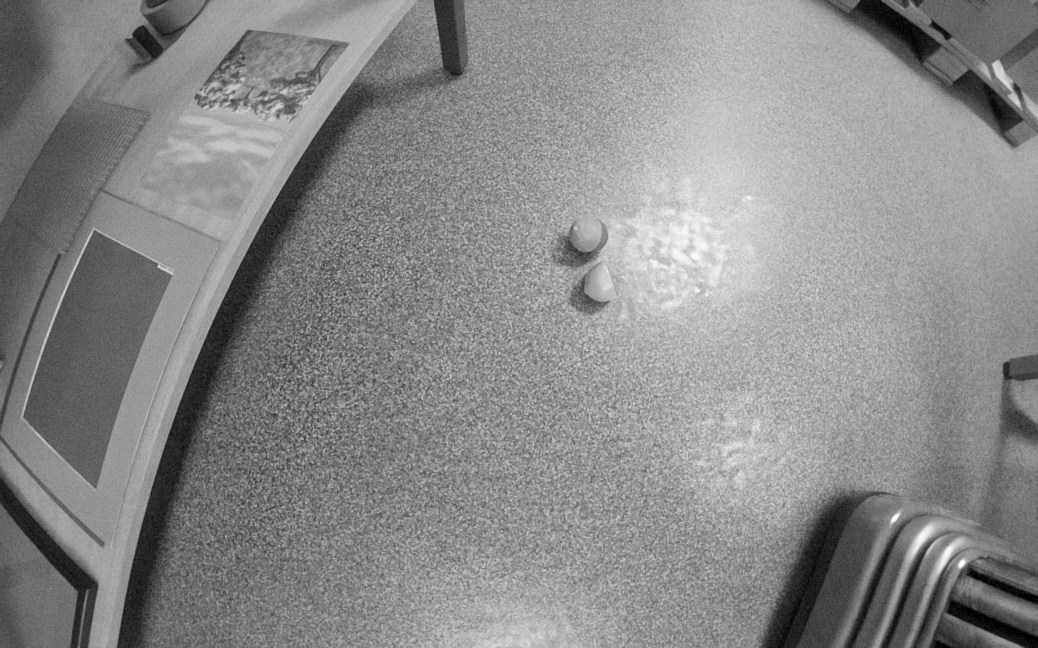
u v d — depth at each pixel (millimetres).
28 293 371
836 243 672
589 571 544
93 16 432
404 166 662
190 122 427
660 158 686
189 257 386
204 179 410
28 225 384
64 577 286
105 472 332
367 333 603
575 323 618
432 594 529
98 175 399
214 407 567
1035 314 682
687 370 610
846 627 407
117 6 465
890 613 367
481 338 608
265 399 575
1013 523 563
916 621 332
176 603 494
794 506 571
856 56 807
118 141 413
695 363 613
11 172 412
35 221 386
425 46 723
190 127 426
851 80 781
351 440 570
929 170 740
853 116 751
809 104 746
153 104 435
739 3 809
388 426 576
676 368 610
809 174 702
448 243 636
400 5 476
